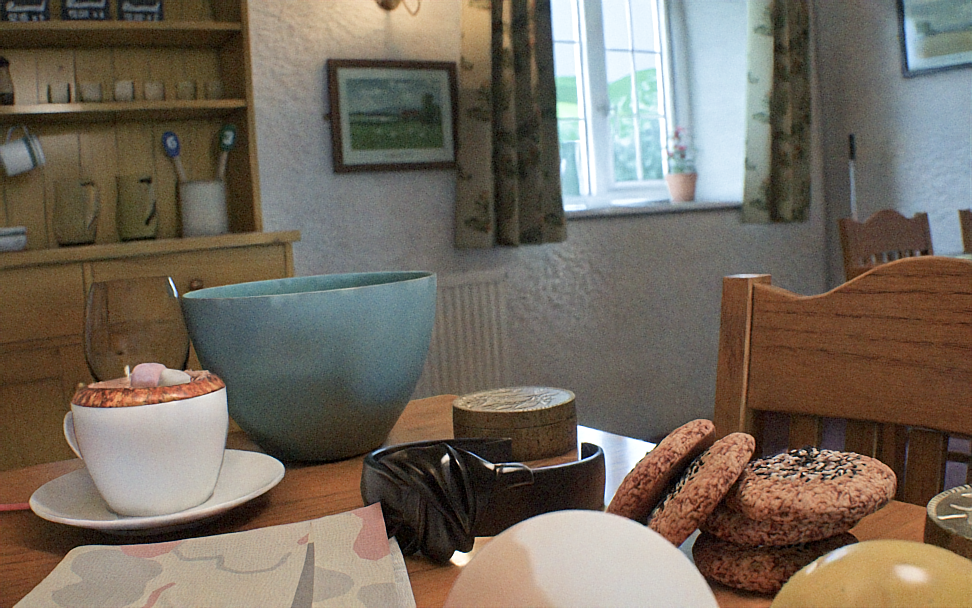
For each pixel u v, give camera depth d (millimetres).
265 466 556
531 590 216
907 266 569
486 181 2986
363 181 2864
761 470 388
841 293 612
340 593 379
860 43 3824
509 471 426
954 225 3551
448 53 3010
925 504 556
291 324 567
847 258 2148
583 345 3359
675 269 3593
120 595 376
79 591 377
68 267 1979
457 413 614
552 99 3080
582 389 3364
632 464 567
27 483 598
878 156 3819
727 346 696
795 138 3790
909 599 222
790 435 652
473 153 2981
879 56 3750
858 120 3882
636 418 3511
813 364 630
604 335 3411
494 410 598
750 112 3711
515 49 3041
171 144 2445
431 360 2933
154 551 421
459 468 423
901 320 572
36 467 642
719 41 3959
